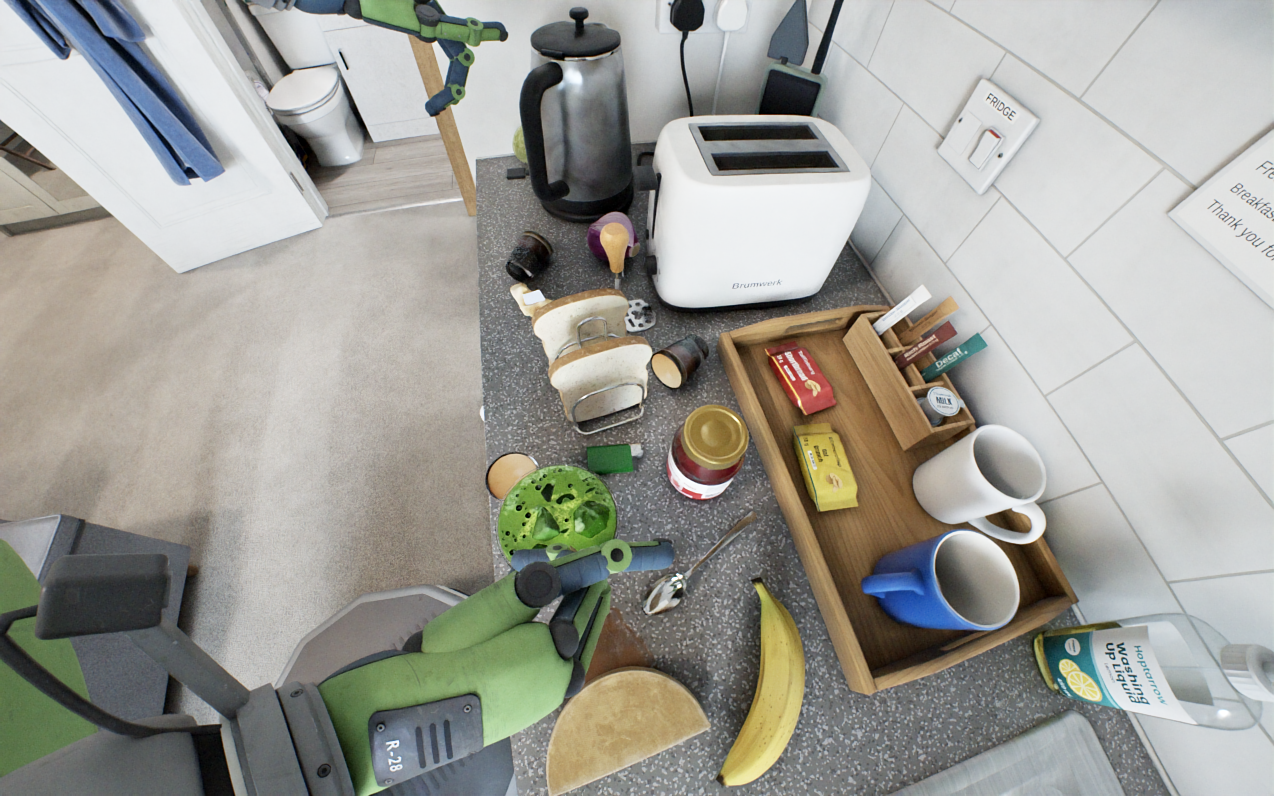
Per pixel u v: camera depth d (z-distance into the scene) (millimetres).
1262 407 242
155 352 1531
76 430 1345
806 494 434
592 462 439
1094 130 308
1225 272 249
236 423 1400
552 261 596
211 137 1421
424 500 1308
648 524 421
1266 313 233
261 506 1264
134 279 1725
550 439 461
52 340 1538
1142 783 314
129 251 1817
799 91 558
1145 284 298
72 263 1769
